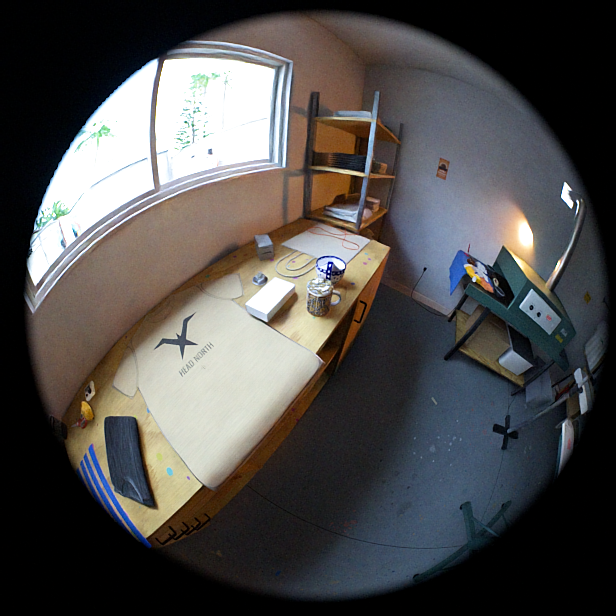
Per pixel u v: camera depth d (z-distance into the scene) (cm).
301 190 115.9
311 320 62.7
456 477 70.5
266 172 80.9
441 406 120.2
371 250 101.0
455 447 91.1
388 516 59.1
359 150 141.7
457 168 102.0
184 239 63.9
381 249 103.5
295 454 96.8
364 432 109.9
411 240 177.4
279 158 87.4
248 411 39.1
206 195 62.3
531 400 90.5
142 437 25.5
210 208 67.9
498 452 71.9
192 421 34.4
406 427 110.7
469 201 114.2
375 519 58.7
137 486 12.4
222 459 29.0
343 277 80.6
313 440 105.0
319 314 63.0
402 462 90.7
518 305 78.1
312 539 47.7
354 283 78.2
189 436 31.2
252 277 76.6
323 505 69.8
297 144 87.0
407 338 171.3
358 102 98.5
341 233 113.0
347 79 68.3
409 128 101.6
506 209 90.3
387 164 140.1
